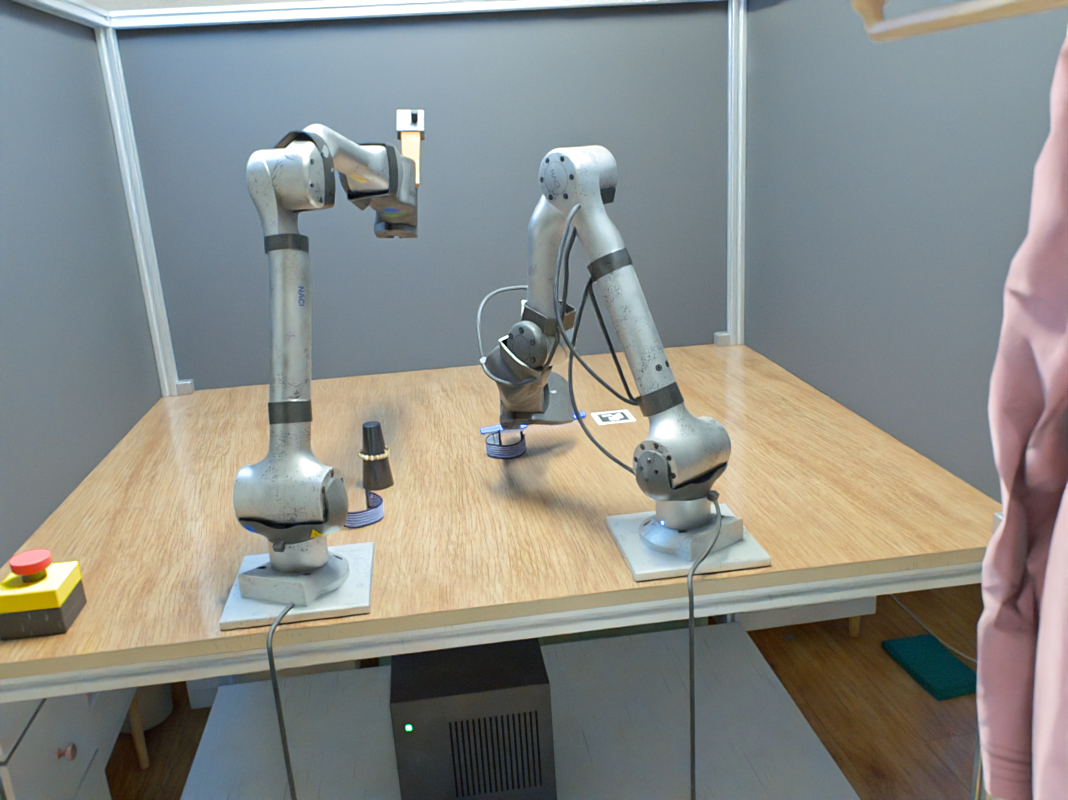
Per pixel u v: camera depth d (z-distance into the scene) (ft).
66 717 5.121
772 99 5.674
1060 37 3.152
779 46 5.494
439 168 6.067
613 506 3.957
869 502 3.838
